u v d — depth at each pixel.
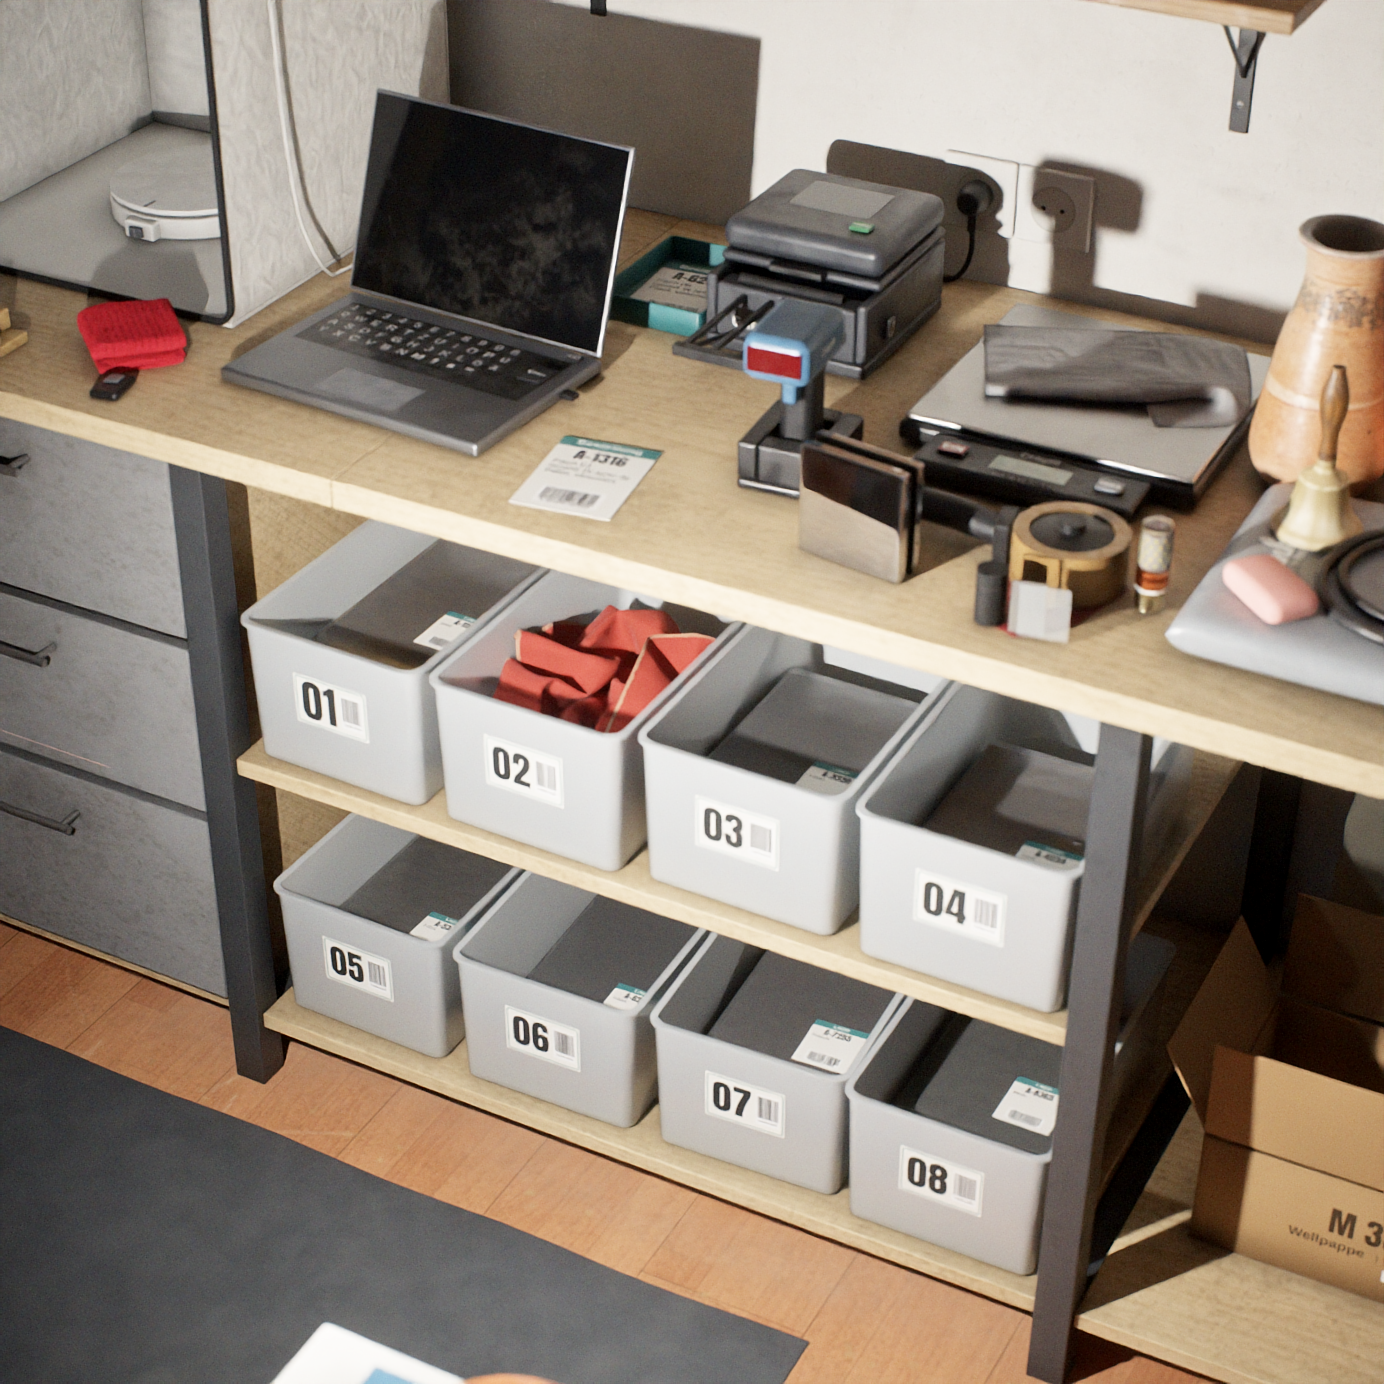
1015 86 2.773
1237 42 2.633
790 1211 2.765
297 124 2.806
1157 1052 2.970
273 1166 2.957
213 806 2.877
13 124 3.059
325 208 2.895
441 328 2.758
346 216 2.937
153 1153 2.971
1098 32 2.699
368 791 2.788
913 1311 2.777
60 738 2.947
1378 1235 2.604
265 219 2.800
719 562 2.389
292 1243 2.854
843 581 2.361
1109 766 2.283
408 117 2.755
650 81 2.984
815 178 2.791
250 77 2.710
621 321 2.812
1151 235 2.781
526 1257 2.840
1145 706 2.199
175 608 2.753
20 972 3.248
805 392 2.456
